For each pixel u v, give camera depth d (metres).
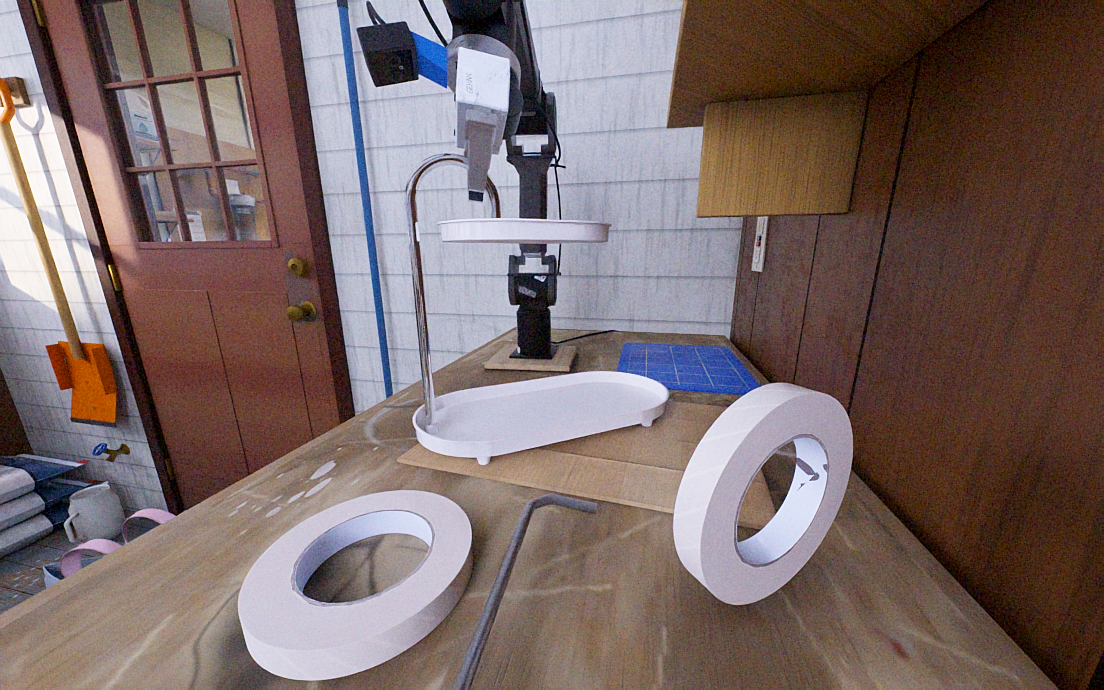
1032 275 0.222
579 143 0.955
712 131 0.437
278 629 0.192
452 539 0.252
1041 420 0.213
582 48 0.904
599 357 0.765
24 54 1.248
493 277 1.089
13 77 1.258
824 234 0.488
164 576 0.248
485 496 0.328
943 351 0.285
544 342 0.713
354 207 1.129
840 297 0.440
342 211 1.140
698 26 0.287
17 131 1.333
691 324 1.004
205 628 0.213
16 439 1.730
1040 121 0.223
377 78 0.352
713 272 0.962
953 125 0.287
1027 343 0.223
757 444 0.192
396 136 1.050
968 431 0.260
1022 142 0.233
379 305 1.121
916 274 0.318
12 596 1.293
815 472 0.236
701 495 0.189
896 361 0.337
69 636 0.209
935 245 0.299
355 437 0.435
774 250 0.677
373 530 0.281
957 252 0.277
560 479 0.344
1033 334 0.220
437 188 1.061
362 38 0.322
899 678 0.187
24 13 1.192
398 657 0.197
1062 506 0.200
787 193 0.436
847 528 0.289
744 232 0.895
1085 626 0.188
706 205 0.457
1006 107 0.245
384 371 1.169
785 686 0.184
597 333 0.978
